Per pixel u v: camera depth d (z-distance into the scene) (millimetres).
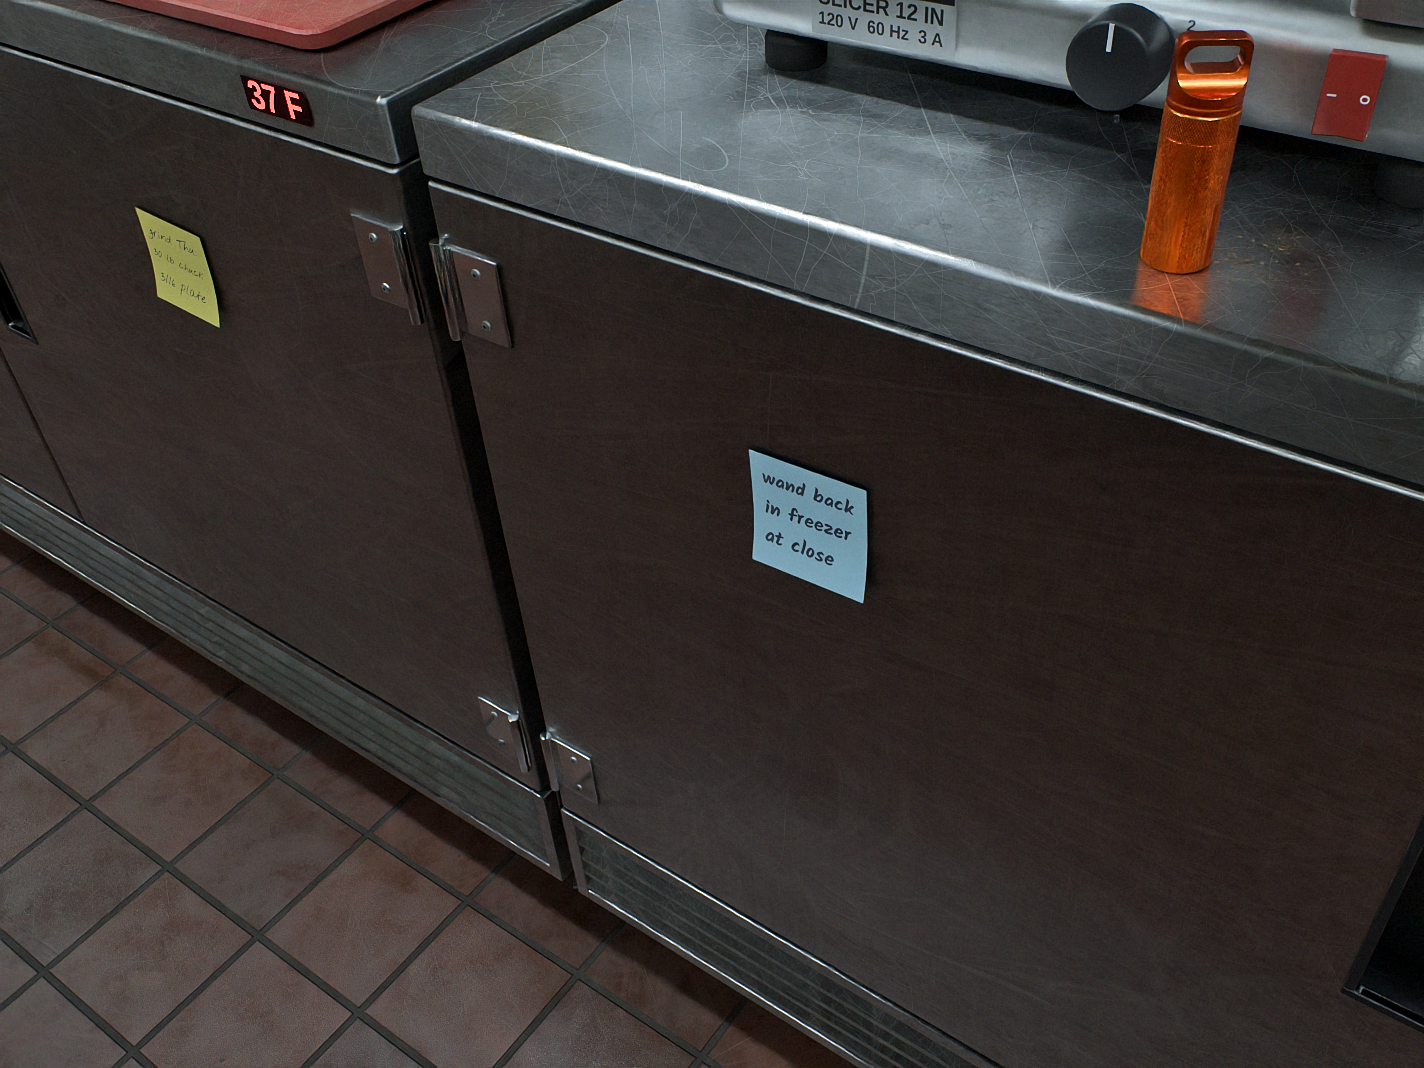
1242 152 651
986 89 725
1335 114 567
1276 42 573
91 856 1484
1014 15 635
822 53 759
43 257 1166
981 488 655
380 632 1189
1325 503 546
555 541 923
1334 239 583
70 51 939
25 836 1511
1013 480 640
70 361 1263
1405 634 558
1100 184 634
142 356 1159
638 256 708
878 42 686
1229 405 546
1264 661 611
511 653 1069
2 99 1043
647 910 1186
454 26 847
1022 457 628
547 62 792
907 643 757
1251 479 560
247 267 963
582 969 1342
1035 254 588
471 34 834
